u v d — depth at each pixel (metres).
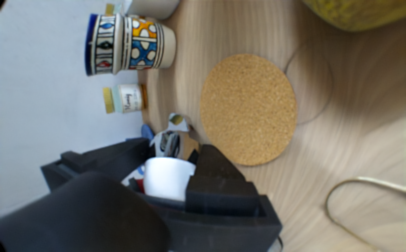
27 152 0.177
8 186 0.178
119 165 0.090
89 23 0.074
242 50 0.096
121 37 0.107
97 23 0.081
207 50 0.123
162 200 0.058
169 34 0.149
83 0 0.176
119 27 0.099
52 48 0.167
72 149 0.260
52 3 0.159
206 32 0.118
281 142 0.085
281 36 0.072
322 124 0.067
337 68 0.052
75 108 0.251
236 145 0.116
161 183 0.105
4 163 0.168
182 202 0.058
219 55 0.114
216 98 0.122
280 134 0.084
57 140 0.217
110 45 0.102
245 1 0.080
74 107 0.248
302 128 0.077
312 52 0.061
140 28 0.120
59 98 0.205
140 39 0.123
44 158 0.195
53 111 0.197
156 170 0.111
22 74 0.156
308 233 0.077
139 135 0.405
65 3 0.165
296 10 0.057
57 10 0.162
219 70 0.111
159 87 0.230
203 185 0.056
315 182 0.074
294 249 0.088
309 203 0.079
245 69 0.093
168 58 0.163
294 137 0.082
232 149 0.121
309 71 0.066
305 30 0.059
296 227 0.088
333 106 0.060
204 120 0.143
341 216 0.056
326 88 0.061
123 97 0.248
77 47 0.202
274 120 0.085
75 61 0.214
